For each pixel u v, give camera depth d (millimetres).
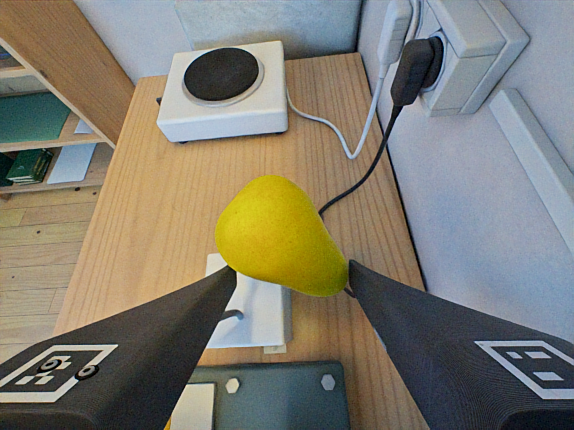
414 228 372
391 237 377
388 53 258
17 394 51
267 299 233
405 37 246
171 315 85
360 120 484
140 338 70
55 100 1151
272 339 218
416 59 200
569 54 148
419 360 74
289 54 608
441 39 199
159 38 1026
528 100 176
